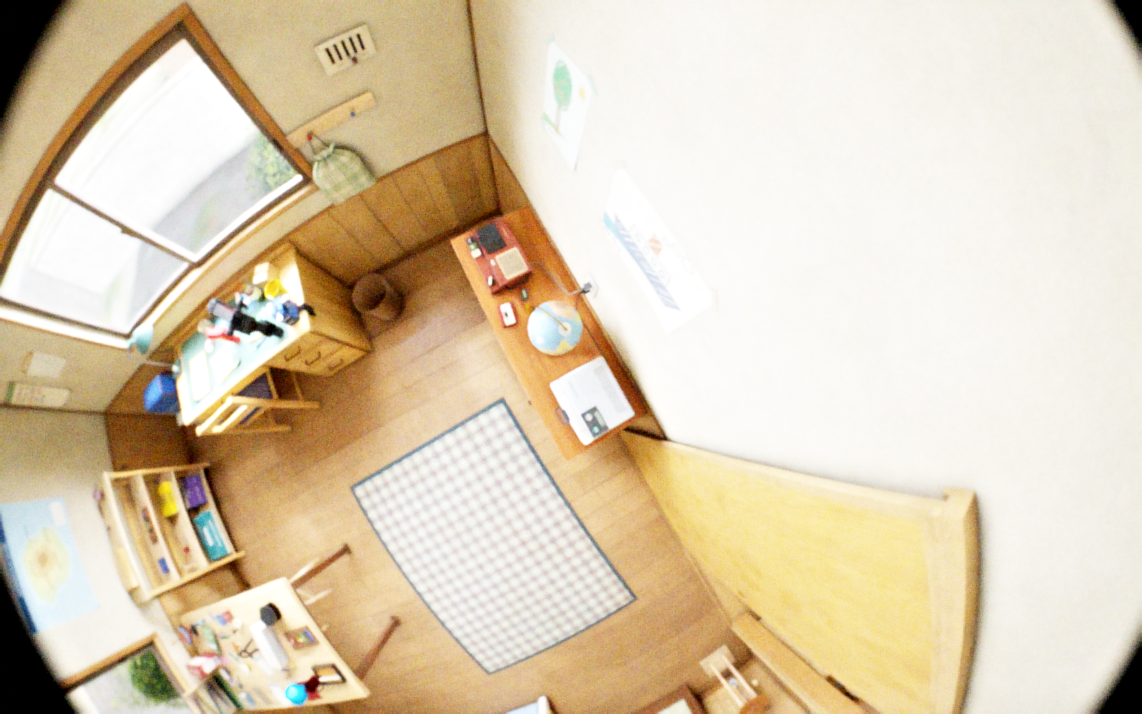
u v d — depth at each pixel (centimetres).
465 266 136.6
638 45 38.0
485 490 190.3
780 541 66.6
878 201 22.9
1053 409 10.2
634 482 205.6
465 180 175.7
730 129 35.0
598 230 91.6
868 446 36.4
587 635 177.7
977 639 15.4
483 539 183.2
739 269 48.6
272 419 158.5
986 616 15.1
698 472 102.3
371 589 161.2
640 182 60.6
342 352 167.0
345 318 172.4
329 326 147.9
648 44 36.3
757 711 121.1
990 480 17.6
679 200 53.1
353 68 75.5
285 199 106.2
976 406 19.0
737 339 58.0
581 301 141.2
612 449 208.0
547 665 167.8
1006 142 8.8
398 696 139.8
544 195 119.3
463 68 104.1
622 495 202.8
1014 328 13.5
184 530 101.1
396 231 180.0
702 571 198.4
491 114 125.8
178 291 86.8
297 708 93.5
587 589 185.3
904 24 10.5
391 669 146.3
